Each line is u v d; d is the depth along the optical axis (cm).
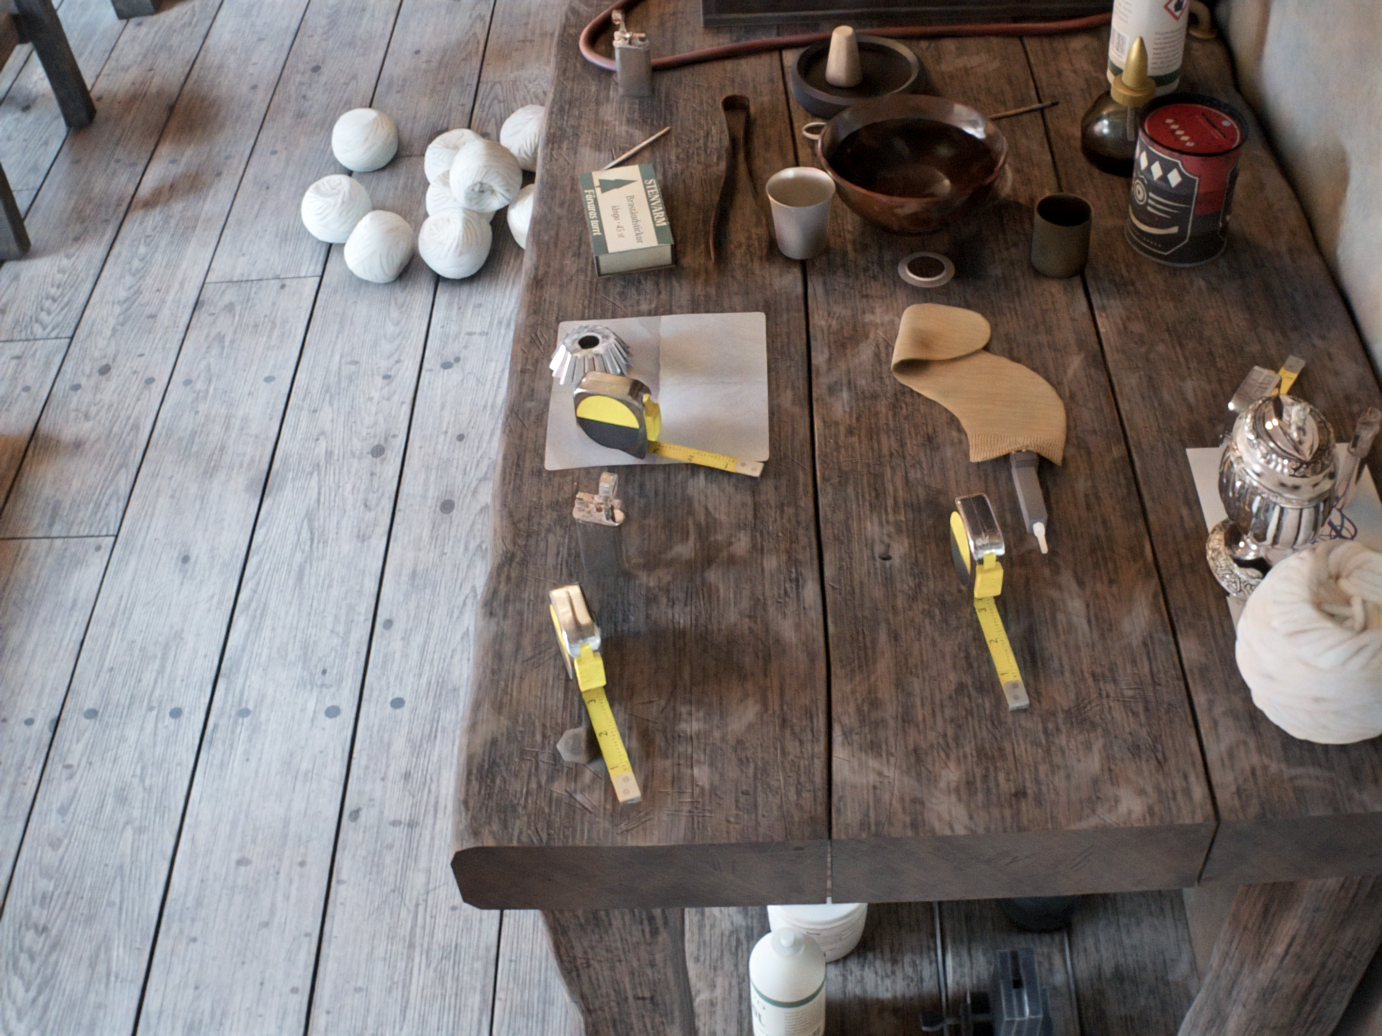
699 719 96.9
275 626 215.8
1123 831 89.7
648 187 130.9
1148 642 98.3
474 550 223.1
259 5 338.7
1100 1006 146.5
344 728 203.2
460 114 300.8
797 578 104.0
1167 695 95.4
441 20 326.9
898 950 152.5
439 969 178.5
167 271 273.5
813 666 99.0
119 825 194.5
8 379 256.7
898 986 149.8
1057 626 99.7
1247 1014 113.6
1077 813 90.2
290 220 281.1
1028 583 102.4
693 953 153.9
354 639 213.4
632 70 143.3
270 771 199.2
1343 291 121.3
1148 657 97.5
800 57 143.6
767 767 94.1
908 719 95.7
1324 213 124.6
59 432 246.4
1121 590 101.3
